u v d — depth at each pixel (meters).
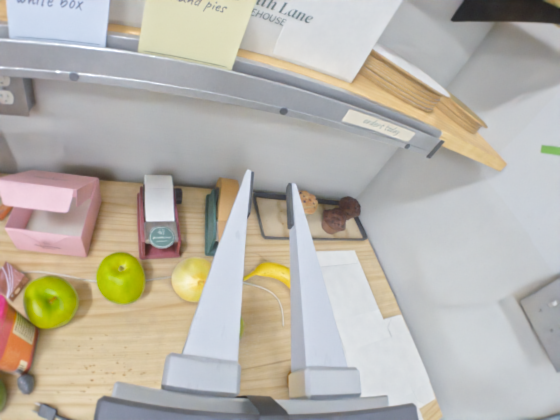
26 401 0.279
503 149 0.518
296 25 0.221
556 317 0.361
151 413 0.053
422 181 0.731
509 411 0.422
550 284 0.382
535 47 0.425
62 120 0.473
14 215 0.397
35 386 0.300
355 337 0.586
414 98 0.345
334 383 0.088
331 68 0.267
